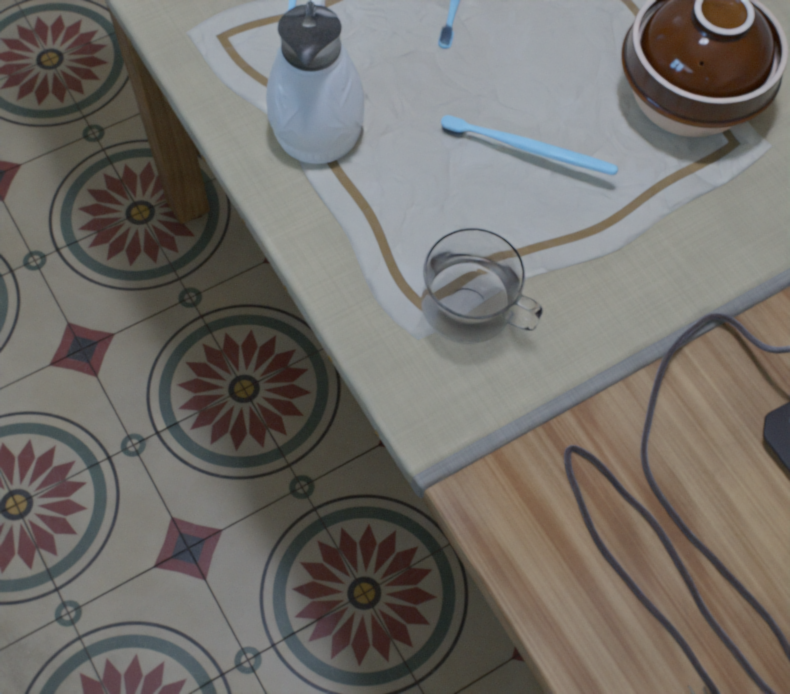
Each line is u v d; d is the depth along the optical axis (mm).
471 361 1009
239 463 1829
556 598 931
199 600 1732
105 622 1713
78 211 2021
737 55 1025
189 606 1727
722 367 1027
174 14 1167
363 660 1702
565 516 961
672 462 986
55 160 2066
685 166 1108
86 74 2152
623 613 927
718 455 990
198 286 1965
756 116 1065
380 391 994
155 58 1142
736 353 1034
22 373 1883
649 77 1046
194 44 1151
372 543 1780
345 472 1829
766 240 1075
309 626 1721
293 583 1748
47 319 1927
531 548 948
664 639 919
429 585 1755
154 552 1761
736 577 944
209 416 1862
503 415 988
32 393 1868
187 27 1160
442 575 1762
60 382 1878
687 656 914
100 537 1768
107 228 2009
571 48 1166
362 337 1016
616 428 997
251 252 1998
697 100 1032
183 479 1814
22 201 2026
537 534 953
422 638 1720
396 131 1113
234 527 1783
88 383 1879
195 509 1793
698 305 1042
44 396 1867
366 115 1120
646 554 949
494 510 961
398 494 1816
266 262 1991
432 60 1153
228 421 1860
